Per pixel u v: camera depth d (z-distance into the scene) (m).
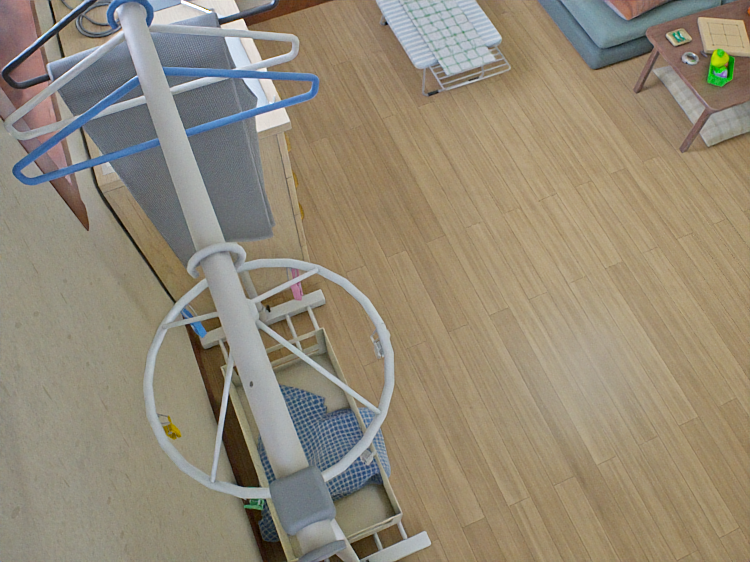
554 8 2.640
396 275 2.190
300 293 0.946
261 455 1.868
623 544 1.817
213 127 0.847
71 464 0.688
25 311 0.724
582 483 1.893
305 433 1.895
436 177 2.361
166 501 1.013
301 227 1.873
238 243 1.810
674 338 2.087
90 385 0.860
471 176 2.363
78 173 1.286
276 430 0.459
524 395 2.009
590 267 2.200
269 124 1.460
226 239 1.343
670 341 2.083
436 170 2.375
